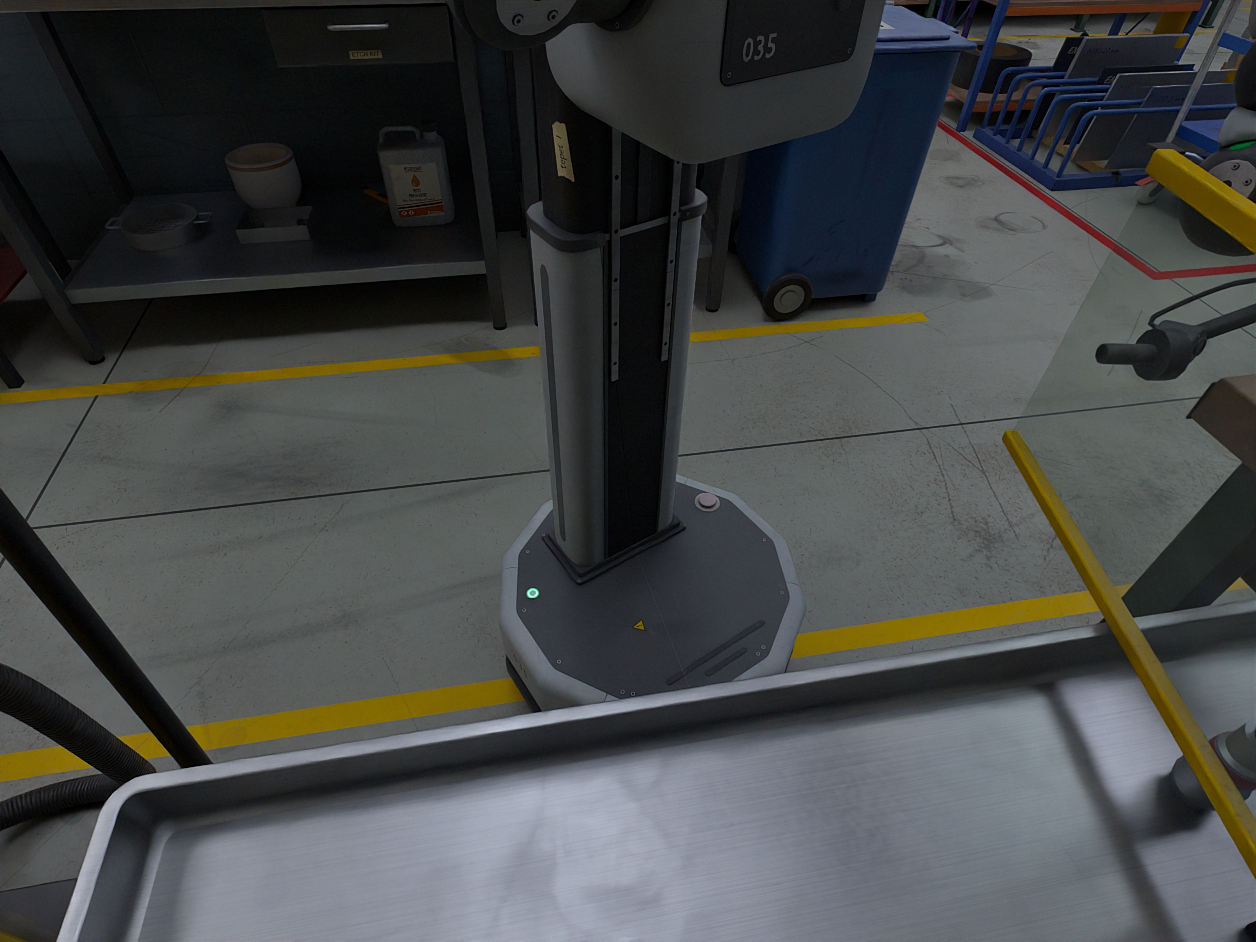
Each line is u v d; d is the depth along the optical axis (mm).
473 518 1599
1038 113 3277
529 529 1258
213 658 1336
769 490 1676
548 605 1140
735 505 1305
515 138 2332
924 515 1626
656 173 773
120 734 1228
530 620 1120
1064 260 2521
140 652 1343
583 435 967
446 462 1728
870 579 1493
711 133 544
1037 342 2143
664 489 1161
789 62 544
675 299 902
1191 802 341
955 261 2503
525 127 1751
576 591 1161
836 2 535
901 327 2192
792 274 2099
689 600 1152
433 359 2033
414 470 1707
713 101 527
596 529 1117
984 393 1958
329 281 1969
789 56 541
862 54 586
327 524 1579
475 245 2072
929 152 3249
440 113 2297
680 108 521
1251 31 416
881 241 2103
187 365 1995
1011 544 1568
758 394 1940
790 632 1116
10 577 1463
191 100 2149
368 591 1451
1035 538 1581
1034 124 3318
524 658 1084
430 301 2259
